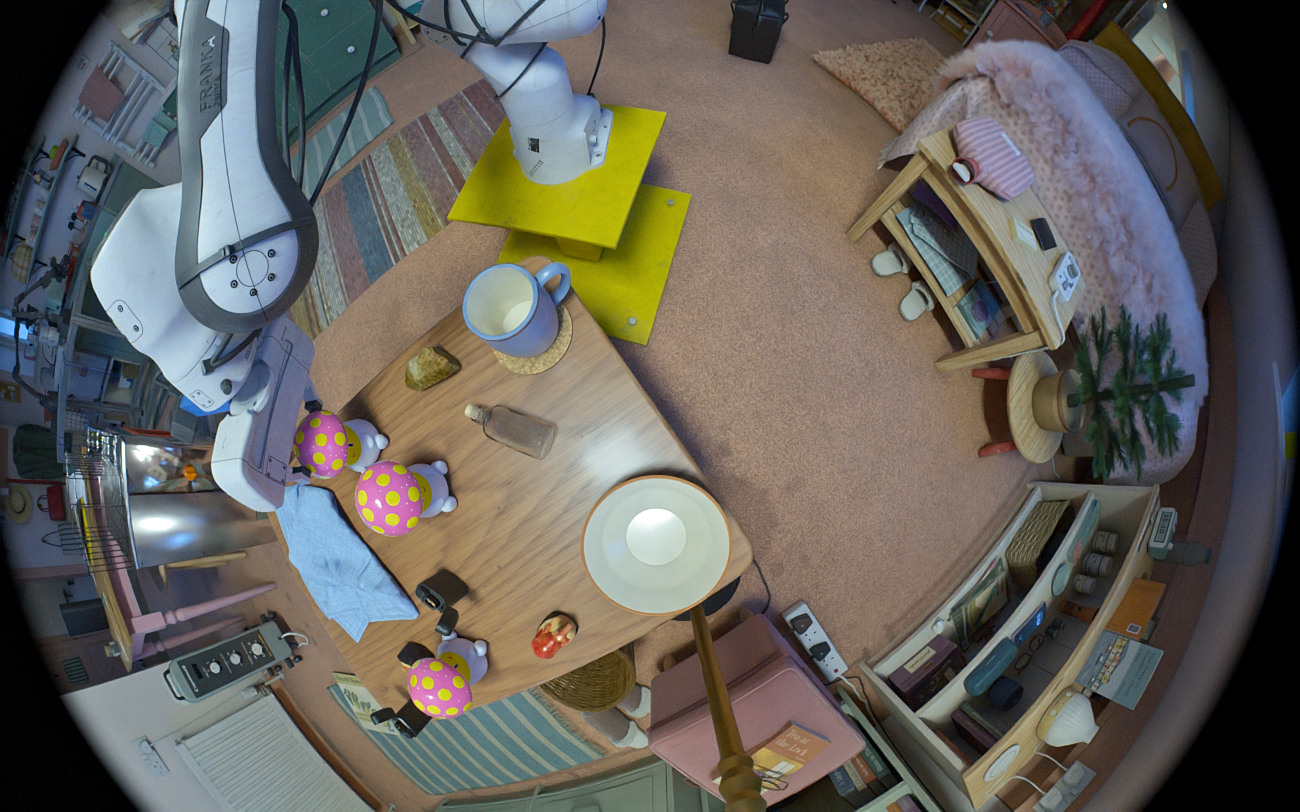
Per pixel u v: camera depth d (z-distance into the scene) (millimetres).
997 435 877
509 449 404
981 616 695
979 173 472
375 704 794
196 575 868
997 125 479
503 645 373
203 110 57
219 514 517
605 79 1083
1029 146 463
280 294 148
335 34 796
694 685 611
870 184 999
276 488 231
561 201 605
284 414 263
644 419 405
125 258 64
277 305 150
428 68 1155
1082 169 352
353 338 980
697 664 680
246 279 121
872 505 873
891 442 893
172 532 349
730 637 708
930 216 805
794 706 479
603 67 1095
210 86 53
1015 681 464
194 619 825
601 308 949
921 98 1034
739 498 890
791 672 505
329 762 678
